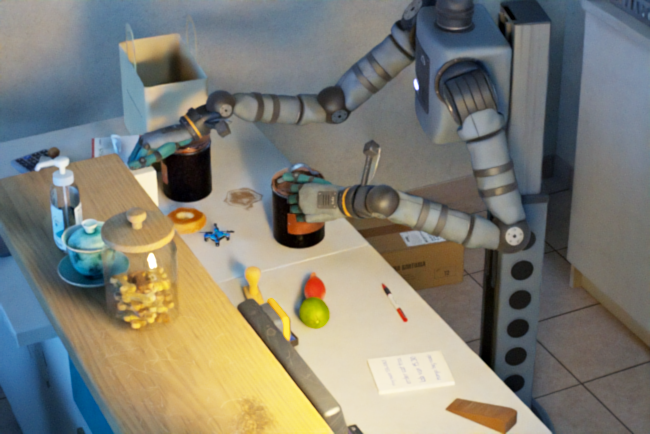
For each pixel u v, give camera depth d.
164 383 2.293
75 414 3.140
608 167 4.137
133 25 4.173
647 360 4.184
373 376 2.847
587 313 4.384
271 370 2.320
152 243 2.326
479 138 2.935
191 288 2.513
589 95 4.141
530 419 2.743
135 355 2.354
